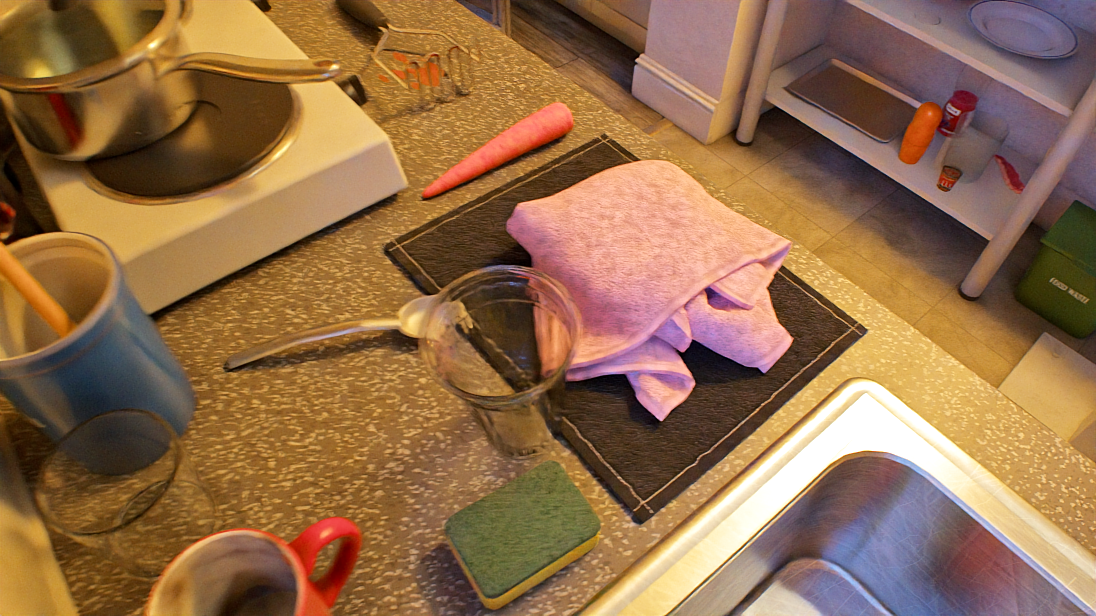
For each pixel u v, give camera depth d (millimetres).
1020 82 1484
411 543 476
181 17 731
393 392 548
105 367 434
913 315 1759
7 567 400
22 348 475
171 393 499
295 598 446
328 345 574
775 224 1949
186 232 553
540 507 460
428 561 468
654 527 484
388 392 548
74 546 470
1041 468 510
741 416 532
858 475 536
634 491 495
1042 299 1724
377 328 563
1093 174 1774
